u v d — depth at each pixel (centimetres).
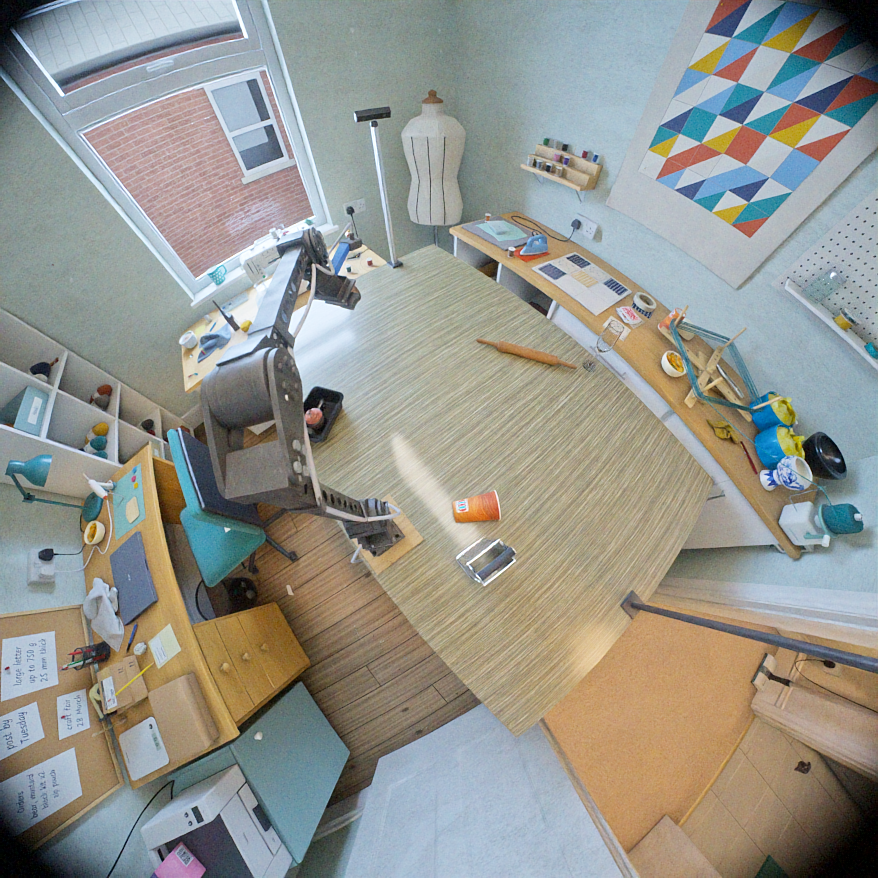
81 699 41.5
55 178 42.2
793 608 43.6
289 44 54.6
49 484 64.6
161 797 40.6
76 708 38.9
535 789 47.3
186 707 46.6
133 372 114.7
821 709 57.0
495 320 98.9
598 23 43.6
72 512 73.9
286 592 131.5
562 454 76.6
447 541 67.7
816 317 48.7
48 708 33.1
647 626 116.1
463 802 52.9
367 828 52.8
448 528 69.1
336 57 65.7
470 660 54.6
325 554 141.6
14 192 36.1
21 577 44.9
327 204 125.2
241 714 57.5
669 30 34.5
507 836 37.7
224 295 127.8
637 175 72.6
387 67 77.4
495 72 79.2
